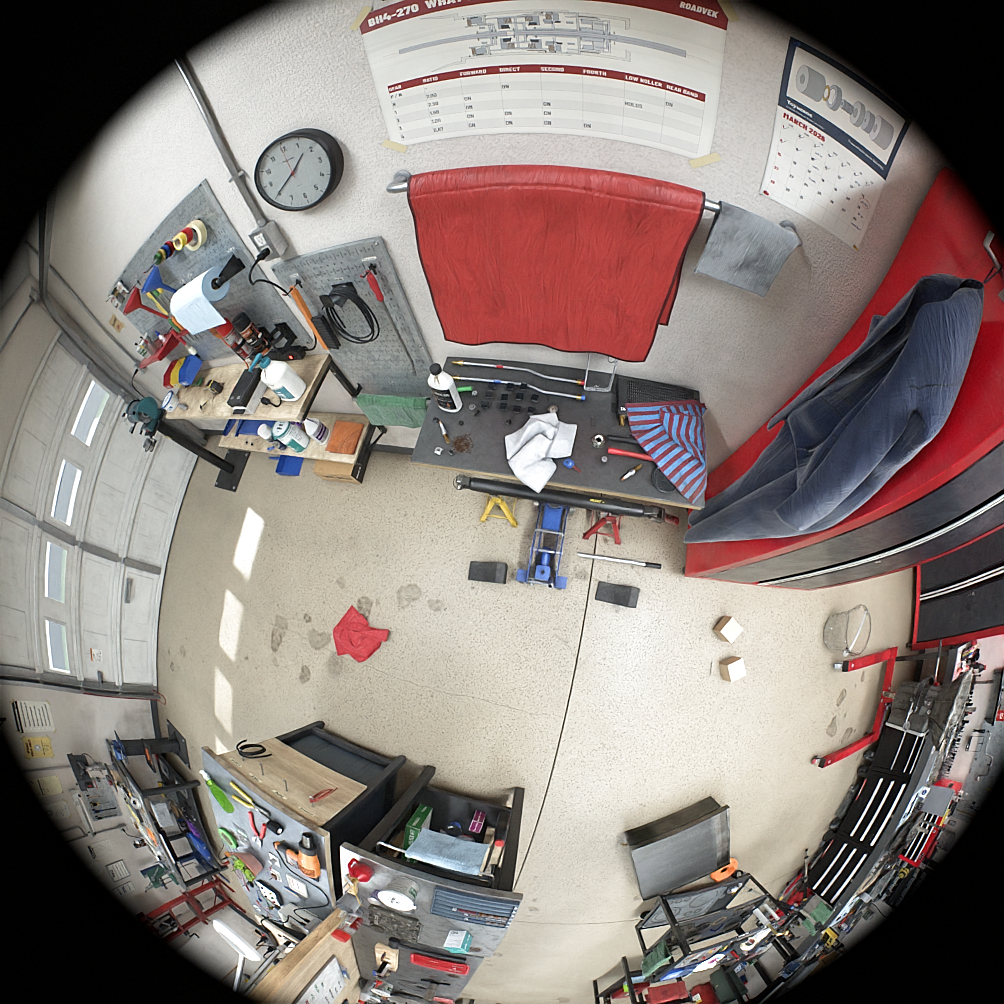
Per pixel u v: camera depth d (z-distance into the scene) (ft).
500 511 5.934
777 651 4.651
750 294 1.808
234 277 2.160
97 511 3.593
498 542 5.766
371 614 5.539
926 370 0.554
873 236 0.609
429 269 2.002
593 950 2.197
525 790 4.389
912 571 4.382
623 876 3.447
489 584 5.557
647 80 0.507
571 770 4.454
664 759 4.333
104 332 2.158
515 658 5.147
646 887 2.864
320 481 6.462
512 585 5.522
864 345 1.018
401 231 1.949
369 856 1.889
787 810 3.275
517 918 3.120
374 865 1.802
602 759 4.469
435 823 3.776
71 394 1.928
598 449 2.938
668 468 2.795
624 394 3.024
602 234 1.541
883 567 2.424
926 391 0.617
